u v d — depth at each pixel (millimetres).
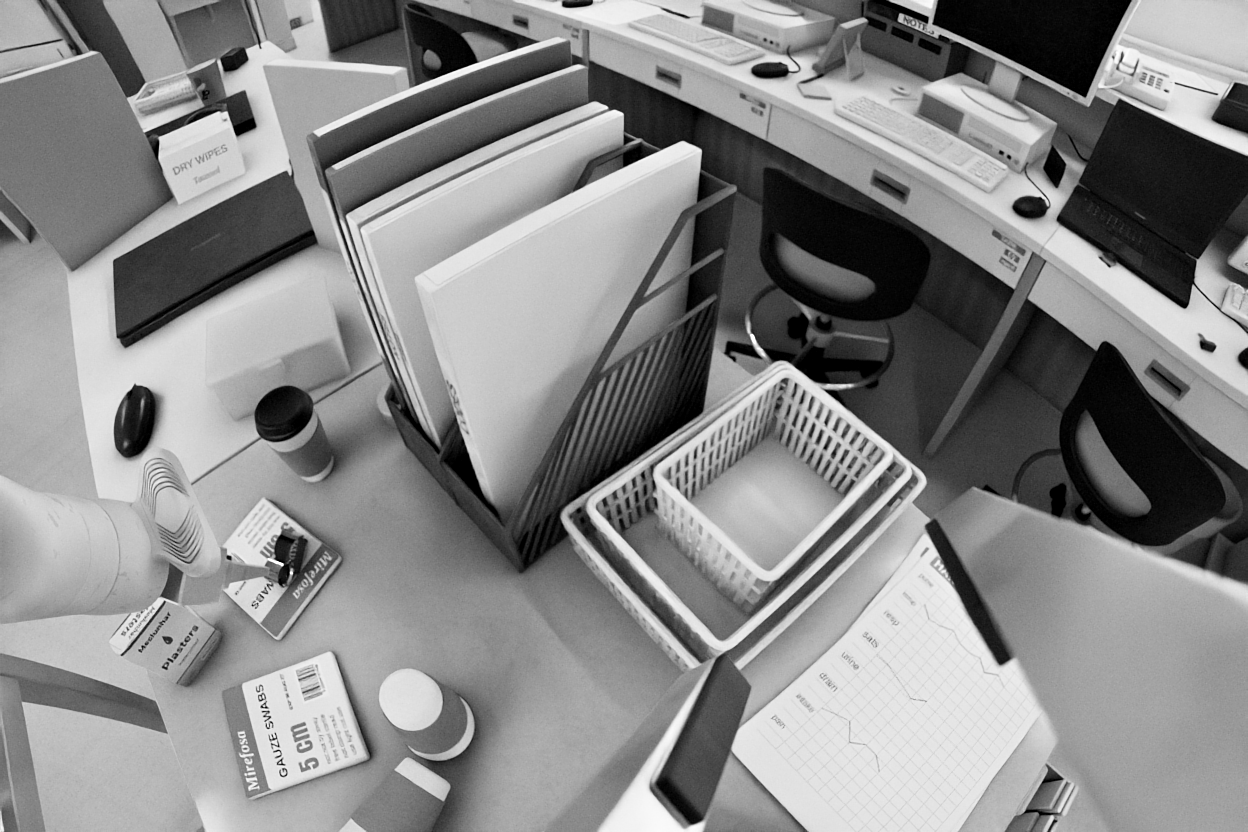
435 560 584
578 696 507
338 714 470
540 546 594
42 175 784
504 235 376
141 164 931
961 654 520
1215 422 969
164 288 803
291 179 983
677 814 56
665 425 687
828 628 548
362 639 527
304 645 517
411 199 410
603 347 512
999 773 445
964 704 488
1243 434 931
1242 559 1325
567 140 460
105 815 1035
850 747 471
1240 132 1133
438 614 549
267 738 446
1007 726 469
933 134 1355
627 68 1846
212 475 628
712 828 433
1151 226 1198
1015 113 1348
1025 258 1198
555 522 611
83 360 744
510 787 452
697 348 574
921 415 1859
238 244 865
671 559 585
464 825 427
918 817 424
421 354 481
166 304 779
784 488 632
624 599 534
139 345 765
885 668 517
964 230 1292
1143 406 869
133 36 2317
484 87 446
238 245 863
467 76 428
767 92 1496
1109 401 969
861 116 1398
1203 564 1485
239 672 490
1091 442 1083
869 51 1768
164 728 690
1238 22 2052
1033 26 1174
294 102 681
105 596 270
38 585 224
